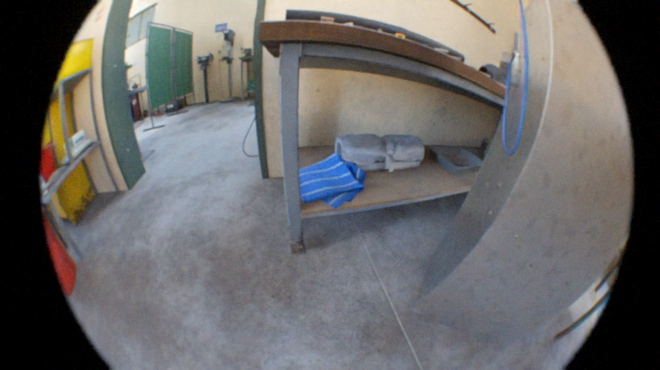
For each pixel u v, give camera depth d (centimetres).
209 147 127.1
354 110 90.0
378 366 29.2
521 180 17.6
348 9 60.2
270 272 52.5
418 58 32.1
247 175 98.3
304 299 46.3
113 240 37.5
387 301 46.9
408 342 34.9
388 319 41.7
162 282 36.8
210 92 319.7
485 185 34.7
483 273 25.9
